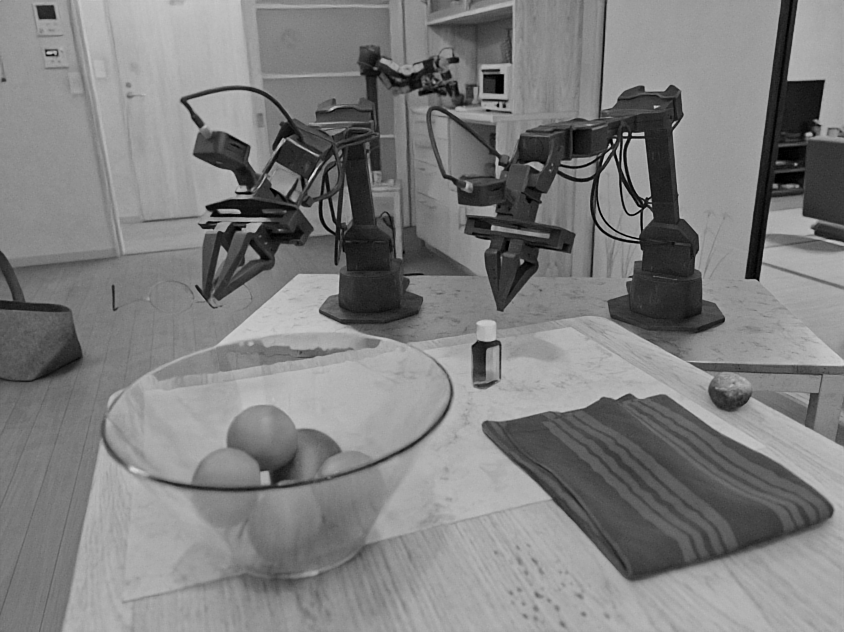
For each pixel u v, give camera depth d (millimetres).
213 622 514
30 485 1974
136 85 5356
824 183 4195
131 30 5232
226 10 5399
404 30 4724
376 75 3896
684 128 2671
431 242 4251
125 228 5449
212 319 3298
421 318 1342
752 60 2315
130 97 5362
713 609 510
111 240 4528
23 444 2203
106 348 2981
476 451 731
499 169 3264
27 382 2665
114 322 3304
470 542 591
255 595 539
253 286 3802
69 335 2681
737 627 493
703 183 2614
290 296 1506
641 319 1271
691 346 1165
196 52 5421
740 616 502
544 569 556
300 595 537
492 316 1340
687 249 1247
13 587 1573
